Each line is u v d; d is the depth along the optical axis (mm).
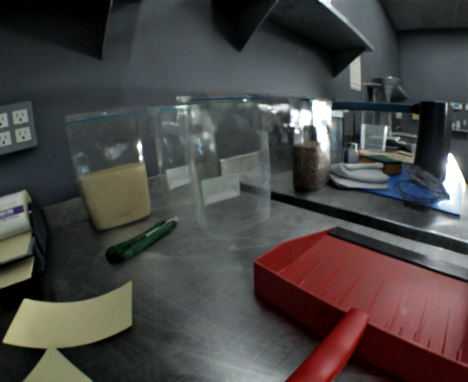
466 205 385
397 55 3080
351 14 1395
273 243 345
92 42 409
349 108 763
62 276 262
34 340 145
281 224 405
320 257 292
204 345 177
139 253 331
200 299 237
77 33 376
